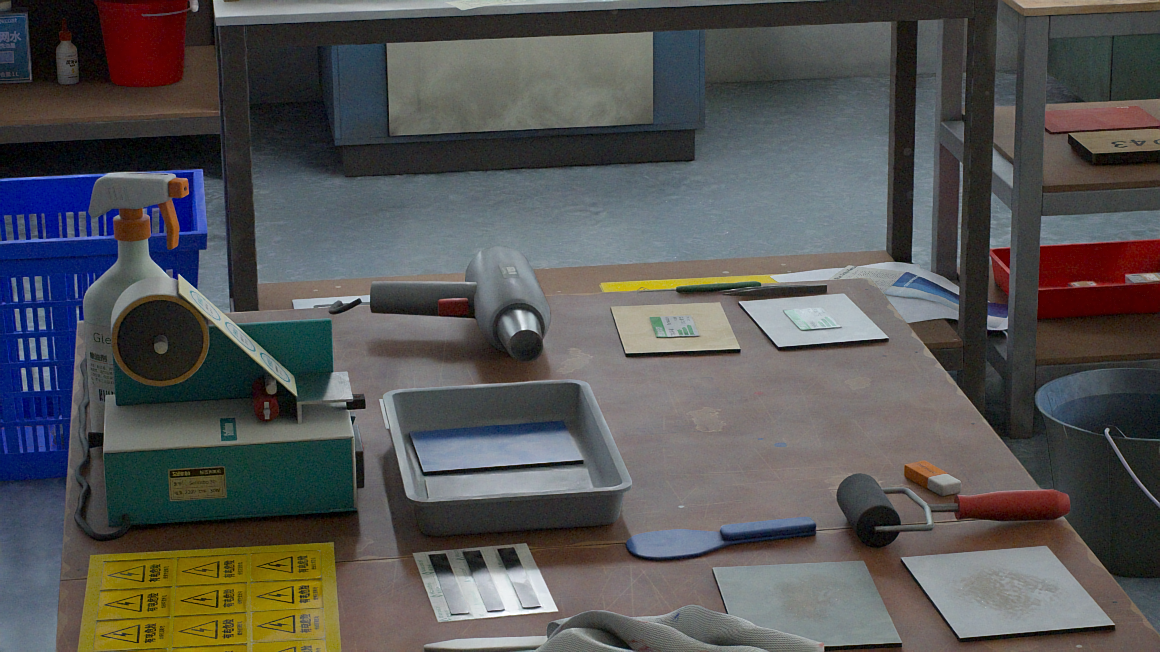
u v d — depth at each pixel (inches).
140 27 263.19
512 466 106.89
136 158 266.34
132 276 107.32
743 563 98.65
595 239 239.80
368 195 253.45
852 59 292.82
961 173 257.84
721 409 113.22
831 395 114.60
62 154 268.02
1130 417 178.98
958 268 212.10
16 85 266.89
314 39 179.12
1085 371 178.43
